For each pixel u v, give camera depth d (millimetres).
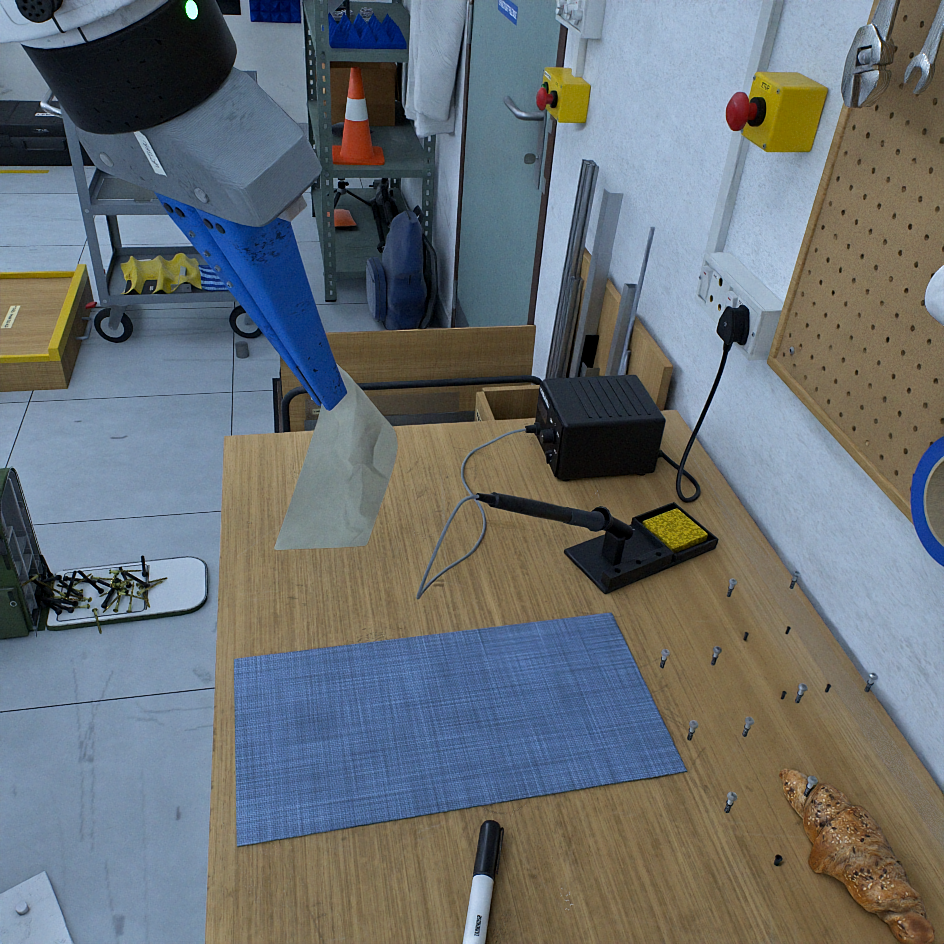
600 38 1574
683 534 1071
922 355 812
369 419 467
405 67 3804
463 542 1060
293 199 308
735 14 1123
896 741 867
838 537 982
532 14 1972
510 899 717
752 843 771
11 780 1717
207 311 3293
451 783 796
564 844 758
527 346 1979
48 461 2516
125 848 1622
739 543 1091
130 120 286
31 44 269
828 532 1000
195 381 2902
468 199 2751
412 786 791
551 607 983
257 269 348
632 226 1491
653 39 1364
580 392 1175
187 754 1786
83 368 2922
